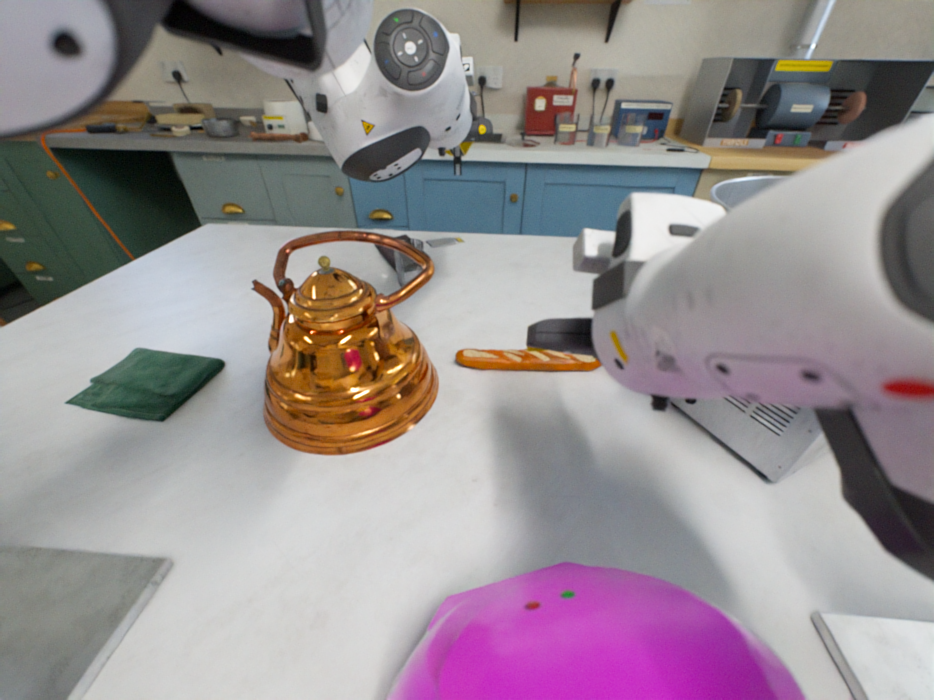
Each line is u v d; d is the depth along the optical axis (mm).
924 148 89
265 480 456
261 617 342
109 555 371
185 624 337
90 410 545
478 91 1709
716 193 450
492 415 548
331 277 461
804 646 330
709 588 367
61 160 1514
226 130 1440
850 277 95
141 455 483
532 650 177
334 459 482
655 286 184
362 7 214
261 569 375
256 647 325
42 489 443
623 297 207
